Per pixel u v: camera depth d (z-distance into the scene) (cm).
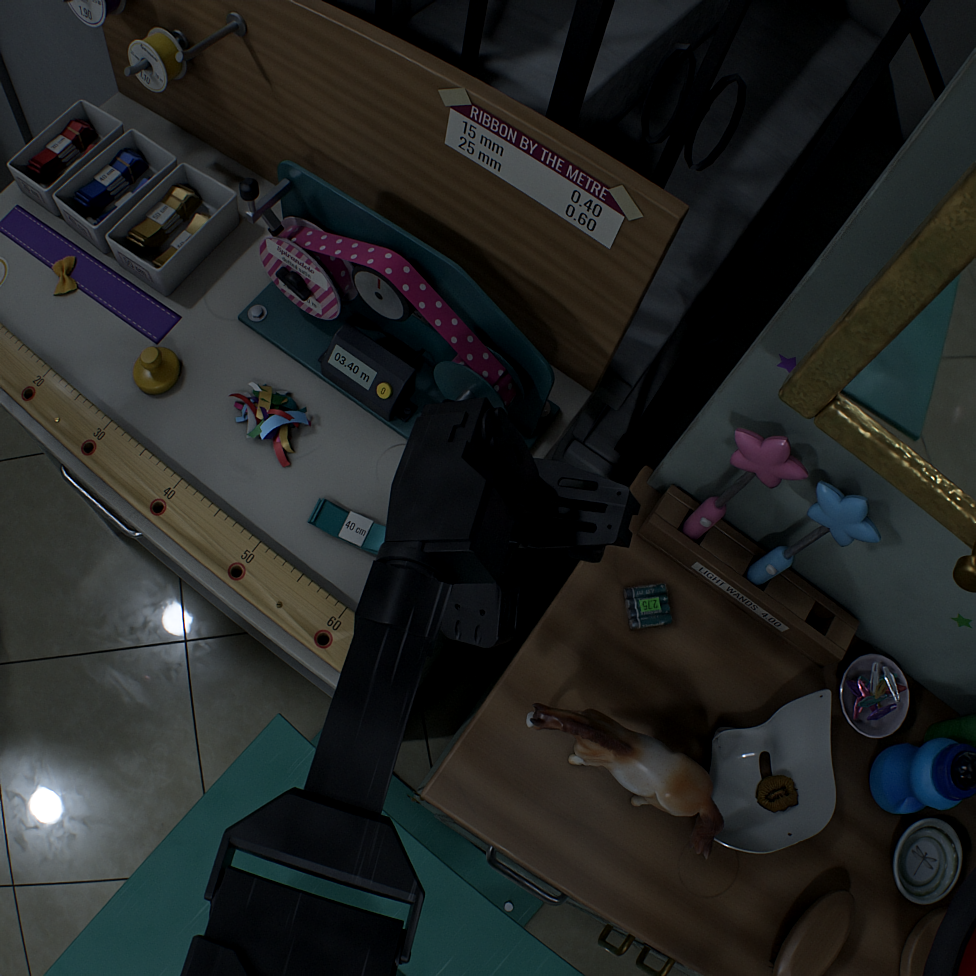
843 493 70.6
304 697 156.3
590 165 59.6
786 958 72.6
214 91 77.5
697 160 102.9
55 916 132.0
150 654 152.7
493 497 46.2
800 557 83.2
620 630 84.4
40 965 127.9
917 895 79.2
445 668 163.4
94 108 80.7
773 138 107.5
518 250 73.2
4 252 78.4
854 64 118.7
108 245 79.6
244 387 78.8
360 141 72.2
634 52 83.7
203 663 154.4
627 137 101.9
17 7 92.4
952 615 74.5
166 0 67.9
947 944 65.9
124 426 75.2
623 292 69.7
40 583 152.1
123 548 158.1
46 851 135.8
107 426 73.2
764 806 79.4
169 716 149.8
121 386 76.3
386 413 77.9
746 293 118.9
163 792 144.9
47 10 89.3
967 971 63.5
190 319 80.0
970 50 115.1
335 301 73.4
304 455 77.8
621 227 63.3
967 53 116.0
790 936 73.9
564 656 82.5
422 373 81.8
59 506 157.8
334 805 38.2
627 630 84.5
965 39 114.0
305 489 76.7
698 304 116.5
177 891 68.1
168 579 158.1
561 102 64.8
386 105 66.1
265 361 80.0
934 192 42.3
